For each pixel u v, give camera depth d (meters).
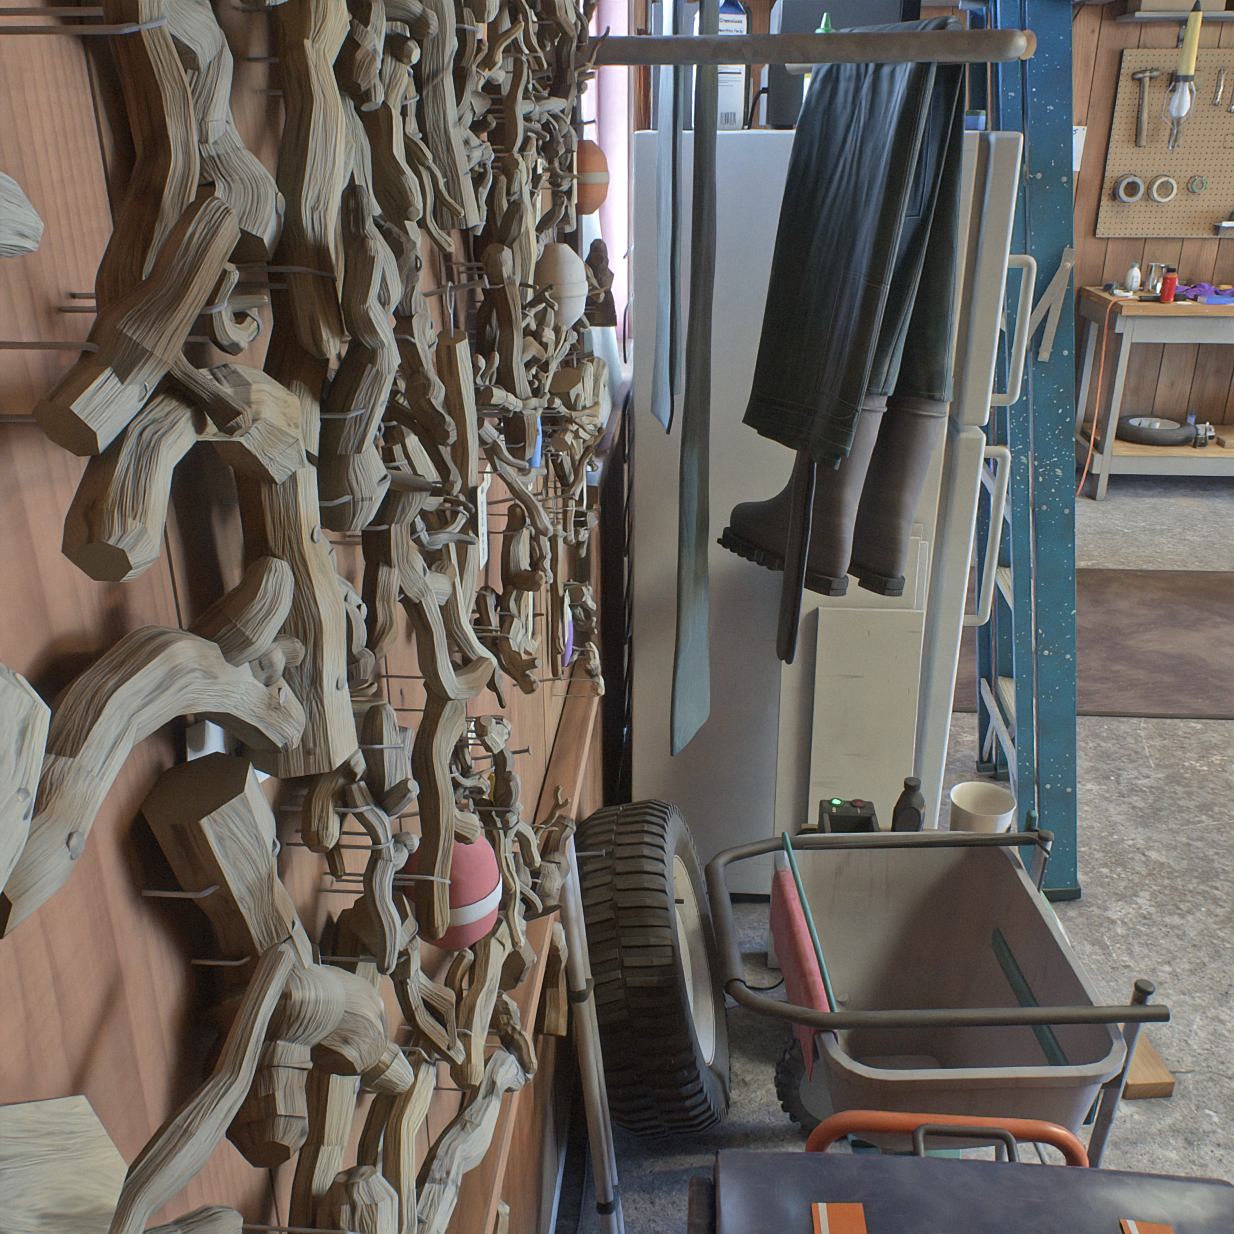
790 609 1.817
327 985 0.482
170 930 0.451
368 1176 0.543
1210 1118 2.058
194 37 0.376
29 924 0.355
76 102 0.368
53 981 0.369
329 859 0.569
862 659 2.237
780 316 1.763
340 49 0.483
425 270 0.829
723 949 1.508
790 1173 1.206
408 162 0.635
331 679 0.494
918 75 1.482
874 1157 1.225
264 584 0.405
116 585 0.402
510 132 0.928
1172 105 3.550
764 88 2.198
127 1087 0.420
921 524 2.223
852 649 2.234
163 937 0.445
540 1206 1.652
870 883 1.835
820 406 1.684
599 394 1.450
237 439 0.385
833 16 2.105
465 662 0.995
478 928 0.782
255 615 0.404
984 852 1.808
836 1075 1.421
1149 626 4.054
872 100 1.578
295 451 0.431
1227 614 4.152
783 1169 1.213
